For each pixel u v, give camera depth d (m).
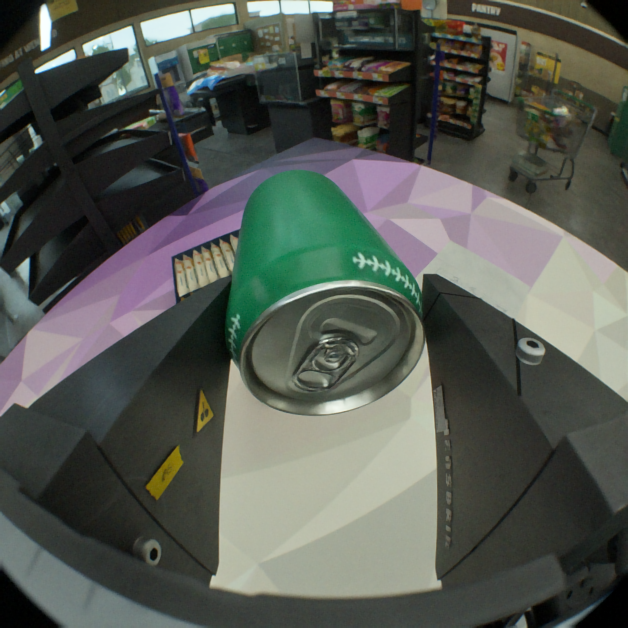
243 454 0.373
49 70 0.343
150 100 0.640
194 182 0.937
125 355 0.054
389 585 0.242
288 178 0.134
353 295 0.074
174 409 0.056
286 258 0.072
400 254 0.589
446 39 2.190
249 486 0.343
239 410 0.415
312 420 0.398
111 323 0.549
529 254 0.563
